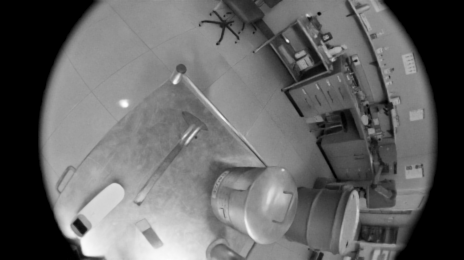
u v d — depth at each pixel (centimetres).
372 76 161.7
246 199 25.2
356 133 199.2
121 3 88.1
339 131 219.7
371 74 160.8
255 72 180.6
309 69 210.7
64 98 64.4
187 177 33.1
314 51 188.3
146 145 28.7
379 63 129.4
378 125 200.6
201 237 32.5
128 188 25.3
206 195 35.1
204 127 37.0
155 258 25.1
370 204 154.3
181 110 34.3
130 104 96.4
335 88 158.8
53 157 56.7
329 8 131.7
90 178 20.9
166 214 28.9
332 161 251.8
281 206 29.2
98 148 22.7
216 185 35.1
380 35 116.4
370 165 200.4
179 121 33.7
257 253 145.7
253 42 188.5
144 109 29.2
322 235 101.4
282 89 205.4
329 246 96.1
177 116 33.6
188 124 34.6
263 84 186.1
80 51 70.2
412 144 175.4
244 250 136.6
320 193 128.3
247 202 25.0
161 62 113.3
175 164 31.9
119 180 24.5
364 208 281.9
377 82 162.2
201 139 36.4
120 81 92.4
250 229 24.6
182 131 33.9
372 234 424.3
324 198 119.5
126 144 26.3
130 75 97.3
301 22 127.1
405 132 174.9
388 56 127.3
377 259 126.7
